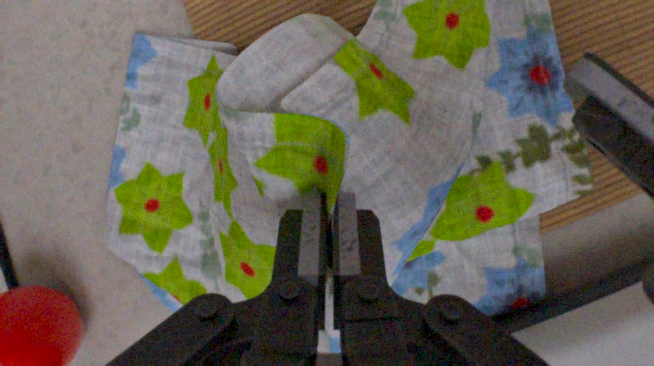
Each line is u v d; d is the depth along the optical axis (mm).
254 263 185
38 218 247
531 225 198
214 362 100
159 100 221
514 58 191
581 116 91
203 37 214
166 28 221
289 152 134
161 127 222
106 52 228
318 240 121
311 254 116
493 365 87
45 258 250
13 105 242
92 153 236
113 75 228
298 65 143
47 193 244
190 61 214
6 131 245
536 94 189
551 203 186
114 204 221
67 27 230
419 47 188
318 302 114
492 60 193
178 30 220
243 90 138
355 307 101
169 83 219
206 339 93
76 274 247
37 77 237
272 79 142
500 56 192
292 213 137
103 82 230
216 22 212
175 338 93
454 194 193
